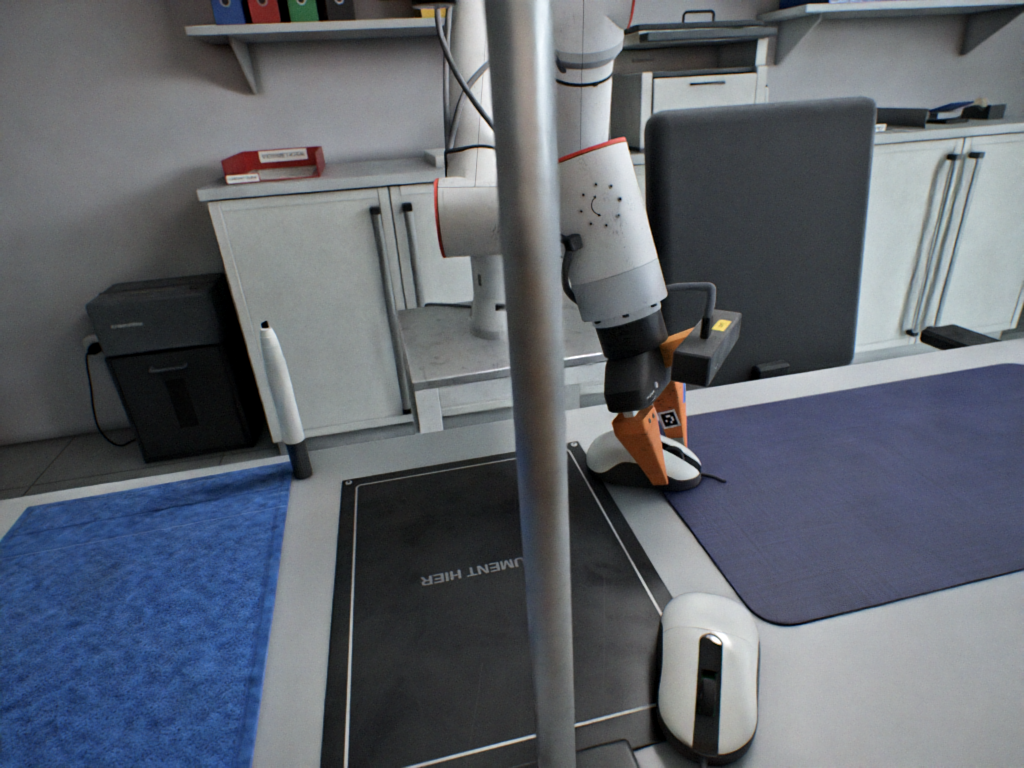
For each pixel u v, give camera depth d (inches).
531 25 5.82
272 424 78.69
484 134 24.59
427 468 24.66
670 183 38.42
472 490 23.13
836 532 19.92
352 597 18.46
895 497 21.38
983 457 23.27
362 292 74.37
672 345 20.73
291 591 18.95
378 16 78.37
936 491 21.56
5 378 86.35
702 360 18.37
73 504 23.54
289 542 21.08
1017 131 84.72
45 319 84.35
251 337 73.46
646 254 19.99
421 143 85.81
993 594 17.37
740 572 18.54
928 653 15.74
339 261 72.23
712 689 13.67
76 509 23.23
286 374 22.74
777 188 40.67
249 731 14.61
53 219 79.61
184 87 76.86
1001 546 18.95
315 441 83.28
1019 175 88.86
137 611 18.31
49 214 79.28
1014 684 14.83
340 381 78.51
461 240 23.57
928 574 18.06
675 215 39.14
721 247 40.77
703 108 38.29
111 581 19.55
